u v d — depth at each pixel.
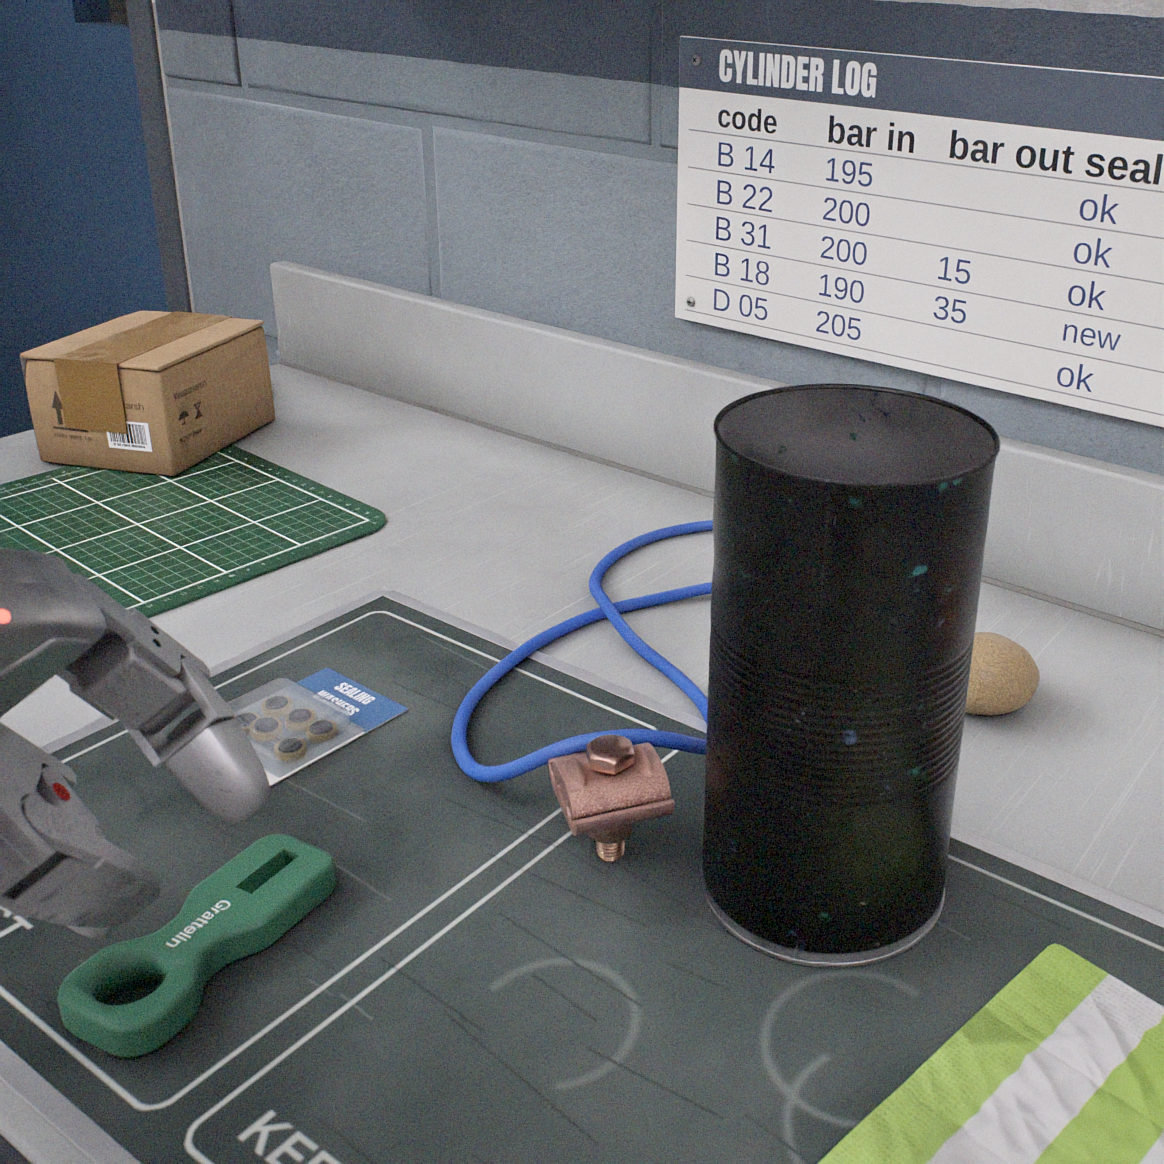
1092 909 0.511
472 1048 0.434
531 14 0.892
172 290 1.229
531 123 0.921
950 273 0.762
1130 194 0.689
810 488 0.407
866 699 0.433
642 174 0.878
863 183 0.777
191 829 0.534
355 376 1.069
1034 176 0.716
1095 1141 0.409
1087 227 0.707
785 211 0.814
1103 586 0.739
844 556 0.412
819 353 0.840
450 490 0.876
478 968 0.468
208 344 0.892
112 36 1.427
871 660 0.427
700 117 0.829
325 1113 0.408
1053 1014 0.458
